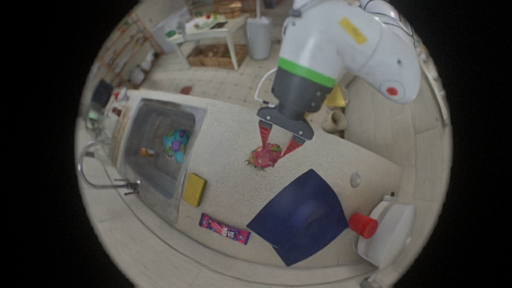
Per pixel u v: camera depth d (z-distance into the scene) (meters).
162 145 0.610
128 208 0.249
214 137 0.417
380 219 0.288
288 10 2.219
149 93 0.469
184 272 0.169
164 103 0.447
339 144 0.417
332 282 0.208
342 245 0.331
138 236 0.176
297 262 0.321
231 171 0.395
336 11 0.055
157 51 1.554
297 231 0.329
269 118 0.243
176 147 0.590
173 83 1.533
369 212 0.357
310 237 0.345
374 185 0.382
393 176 0.387
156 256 0.160
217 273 0.227
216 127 0.424
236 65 1.421
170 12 1.066
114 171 0.342
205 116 0.432
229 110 0.438
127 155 0.420
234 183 0.388
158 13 0.801
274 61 1.594
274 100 1.447
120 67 0.765
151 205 0.350
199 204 0.364
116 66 0.657
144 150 0.501
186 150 0.404
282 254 0.331
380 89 0.104
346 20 0.057
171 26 1.145
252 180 0.390
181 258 0.219
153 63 1.532
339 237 0.342
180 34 0.845
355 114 1.091
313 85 0.135
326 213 0.362
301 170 0.398
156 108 0.508
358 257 0.305
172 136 0.585
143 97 0.461
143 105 0.471
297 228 0.329
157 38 1.222
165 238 0.254
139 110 0.458
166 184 0.480
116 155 0.380
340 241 0.337
